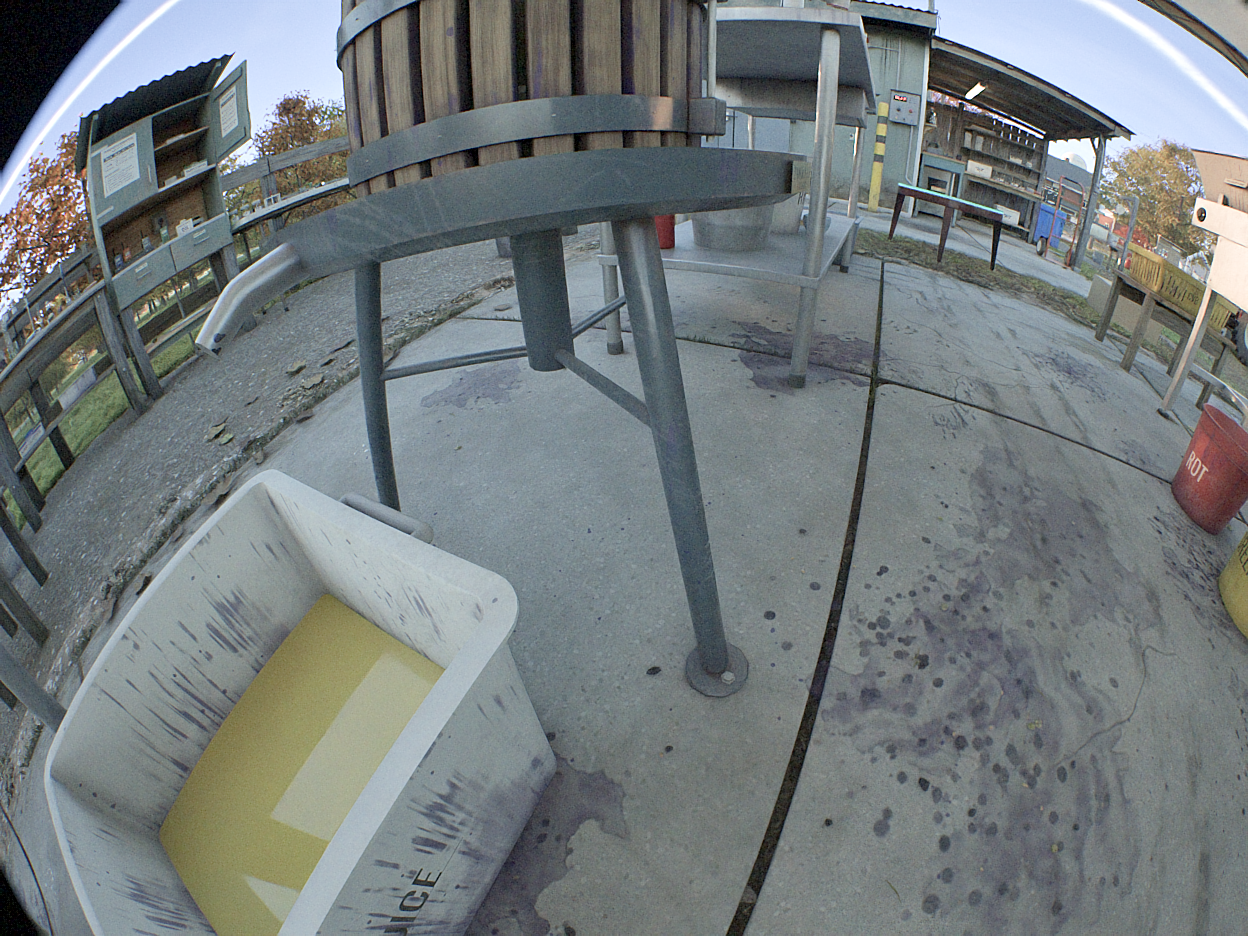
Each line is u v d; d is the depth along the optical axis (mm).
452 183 188
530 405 1023
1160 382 1497
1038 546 713
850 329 1391
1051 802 400
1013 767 444
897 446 918
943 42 2654
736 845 415
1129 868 298
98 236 669
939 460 889
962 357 1303
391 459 612
